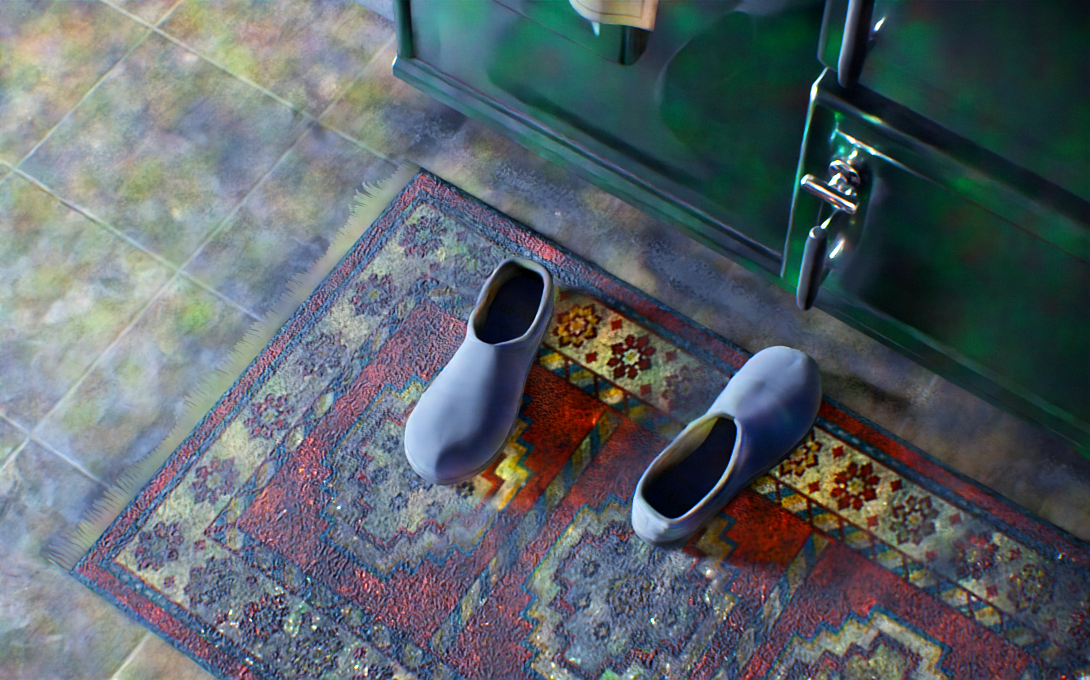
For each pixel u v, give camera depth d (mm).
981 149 1831
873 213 1960
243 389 2206
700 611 2051
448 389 2127
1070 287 1855
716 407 2091
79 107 2424
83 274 2299
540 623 2051
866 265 2033
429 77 2333
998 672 2003
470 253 2286
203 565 2099
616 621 2049
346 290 2267
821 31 1805
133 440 2185
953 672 2005
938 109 1779
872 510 2101
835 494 2113
